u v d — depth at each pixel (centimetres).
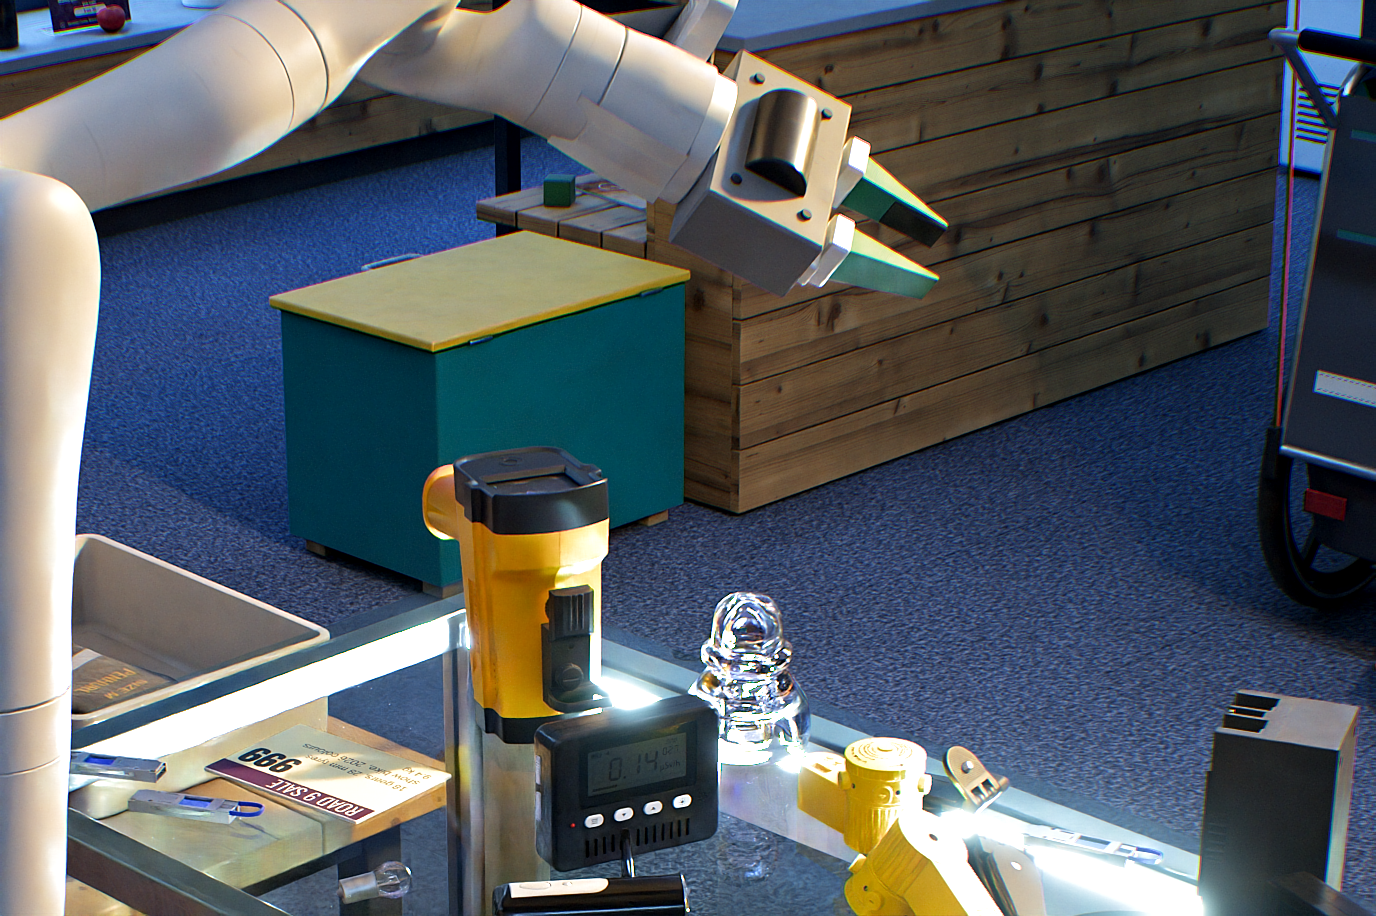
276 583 529.1
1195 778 453.2
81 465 586.5
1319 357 469.2
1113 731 468.7
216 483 575.6
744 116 164.2
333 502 530.6
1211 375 628.3
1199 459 581.1
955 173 567.3
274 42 151.3
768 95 164.8
